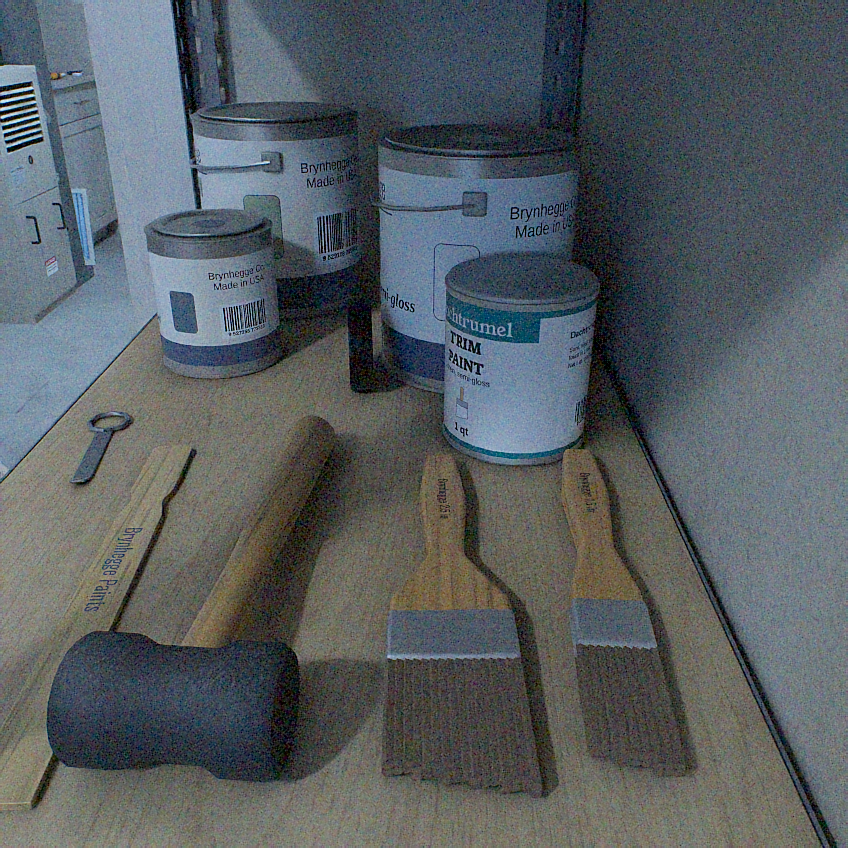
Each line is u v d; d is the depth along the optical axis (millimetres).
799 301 366
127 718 321
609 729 352
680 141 550
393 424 634
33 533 501
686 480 528
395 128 1020
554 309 525
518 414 556
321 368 731
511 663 384
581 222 928
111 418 641
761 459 407
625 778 343
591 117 874
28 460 581
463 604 420
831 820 331
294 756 353
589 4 894
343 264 852
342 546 490
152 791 336
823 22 346
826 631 337
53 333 3480
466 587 432
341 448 599
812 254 354
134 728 320
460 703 362
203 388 692
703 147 502
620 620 408
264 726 314
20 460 581
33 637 418
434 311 655
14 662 402
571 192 644
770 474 395
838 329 330
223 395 680
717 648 413
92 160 4596
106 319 3639
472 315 539
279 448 599
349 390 690
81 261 4166
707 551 485
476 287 544
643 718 356
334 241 832
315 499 537
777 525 387
